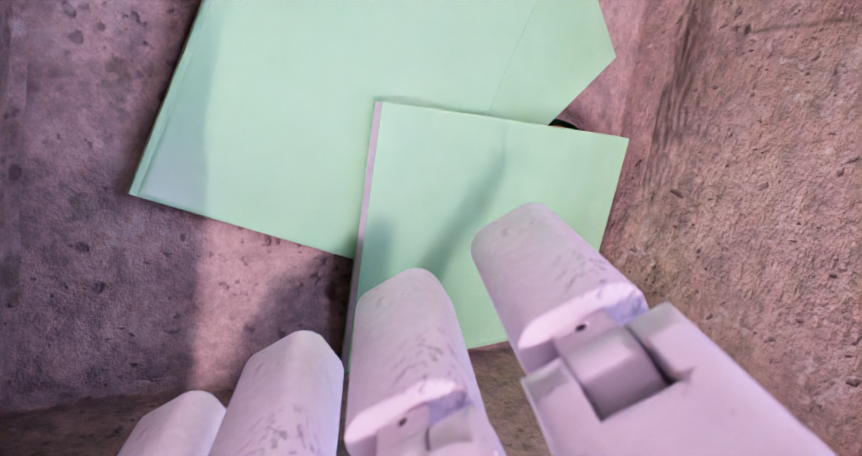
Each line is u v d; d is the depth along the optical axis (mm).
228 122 240
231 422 61
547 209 70
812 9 319
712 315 361
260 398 63
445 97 300
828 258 307
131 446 70
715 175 364
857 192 297
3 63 197
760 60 343
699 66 376
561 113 387
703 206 369
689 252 376
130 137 231
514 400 317
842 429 298
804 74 321
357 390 53
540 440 275
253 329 284
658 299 395
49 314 228
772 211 333
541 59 353
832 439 302
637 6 414
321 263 300
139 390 254
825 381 306
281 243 283
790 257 323
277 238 281
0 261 210
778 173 331
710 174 366
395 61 276
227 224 264
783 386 323
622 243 423
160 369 260
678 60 390
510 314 52
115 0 217
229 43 230
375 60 270
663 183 395
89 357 240
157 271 249
